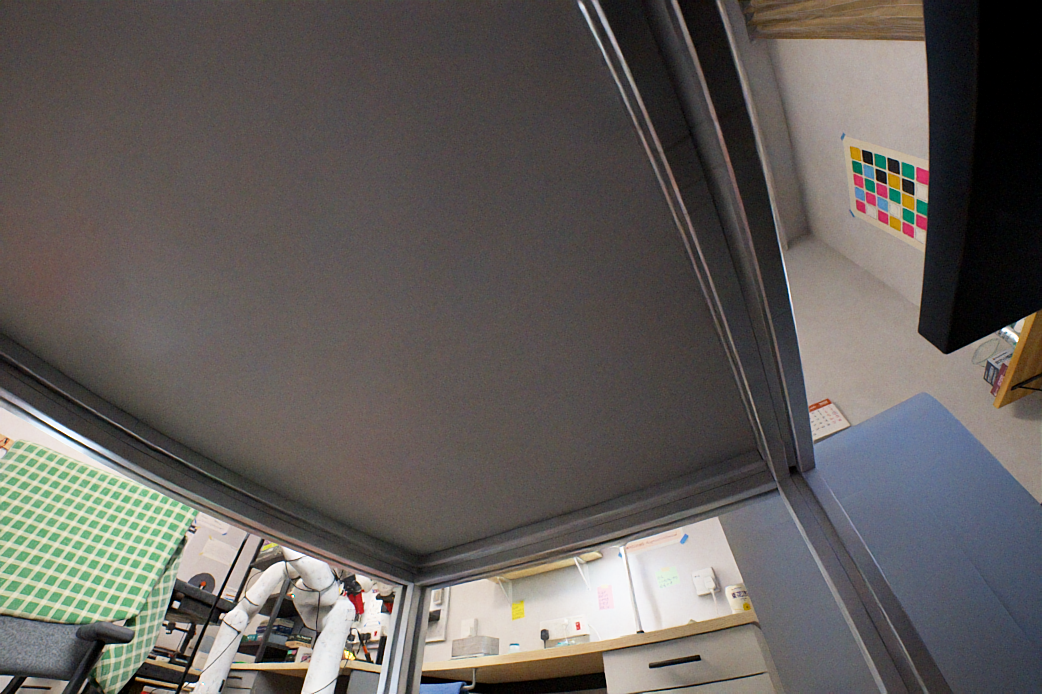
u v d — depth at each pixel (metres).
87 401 0.327
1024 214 0.146
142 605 0.721
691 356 0.325
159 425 0.372
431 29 0.171
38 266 0.237
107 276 0.249
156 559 0.800
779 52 1.449
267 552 2.612
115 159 0.195
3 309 0.260
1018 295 0.179
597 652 0.899
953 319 0.190
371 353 0.311
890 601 0.272
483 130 0.203
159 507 0.880
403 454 0.412
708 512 0.440
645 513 0.457
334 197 0.224
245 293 0.267
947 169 0.146
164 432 0.380
